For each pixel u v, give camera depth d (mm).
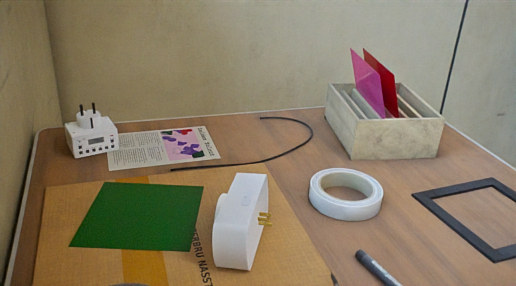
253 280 571
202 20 1447
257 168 794
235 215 573
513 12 1747
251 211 578
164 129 912
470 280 597
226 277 573
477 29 1737
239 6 1460
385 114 872
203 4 1427
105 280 562
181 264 589
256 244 610
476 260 629
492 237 673
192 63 1497
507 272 613
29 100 894
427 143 846
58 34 1355
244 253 555
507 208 736
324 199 689
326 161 833
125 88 1474
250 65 1554
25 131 821
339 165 824
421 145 846
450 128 973
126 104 1497
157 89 1503
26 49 922
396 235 665
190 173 771
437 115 842
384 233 667
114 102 1484
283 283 569
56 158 802
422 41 1695
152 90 1500
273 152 853
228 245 557
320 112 1014
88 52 1398
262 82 1592
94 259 591
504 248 647
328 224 678
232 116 977
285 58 1577
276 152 853
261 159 829
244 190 621
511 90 1907
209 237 635
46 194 705
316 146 880
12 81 753
